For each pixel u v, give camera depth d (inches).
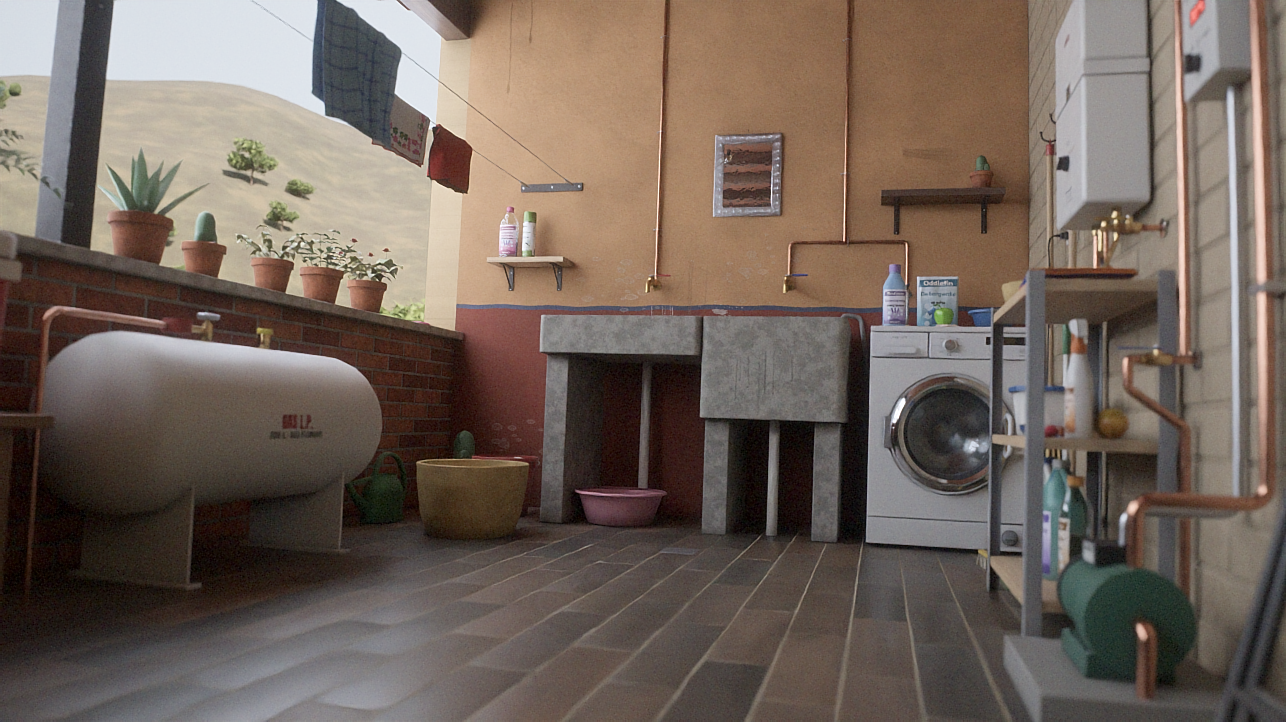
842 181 160.77
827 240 160.65
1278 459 54.67
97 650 61.84
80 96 93.94
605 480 167.75
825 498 135.80
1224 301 64.09
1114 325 95.10
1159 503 55.19
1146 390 83.05
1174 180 75.73
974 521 128.72
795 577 103.96
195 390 82.70
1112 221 89.85
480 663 63.54
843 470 153.15
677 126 169.50
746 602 88.76
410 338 161.28
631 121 171.95
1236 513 58.97
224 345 94.11
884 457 132.54
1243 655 39.41
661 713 54.36
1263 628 38.67
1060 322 98.11
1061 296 79.15
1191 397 70.70
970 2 157.36
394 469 156.63
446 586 90.82
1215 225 66.00
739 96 166.86
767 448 160.53
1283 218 54.57
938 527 129.90
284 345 126.86
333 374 107.10
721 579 100.99
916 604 90.27
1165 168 78.26
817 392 135.01
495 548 117.42
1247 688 38.62
